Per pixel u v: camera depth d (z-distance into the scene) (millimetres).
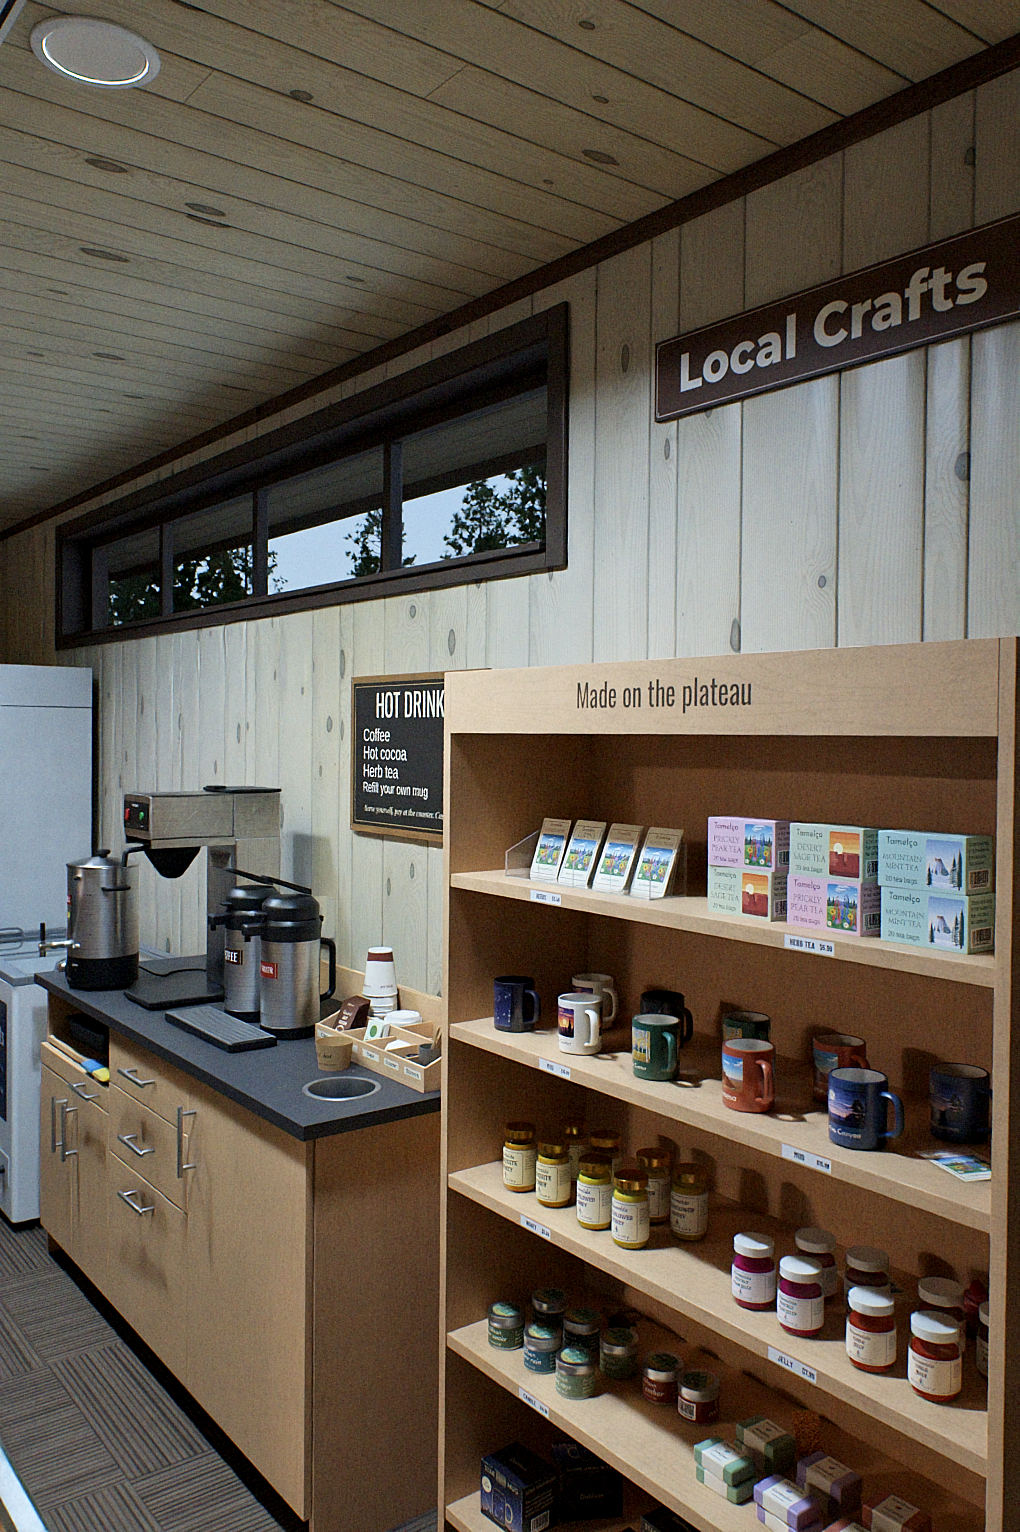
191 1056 2827
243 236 2553
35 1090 3947
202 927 4274
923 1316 1597
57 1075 3648
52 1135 3544
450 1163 2357
